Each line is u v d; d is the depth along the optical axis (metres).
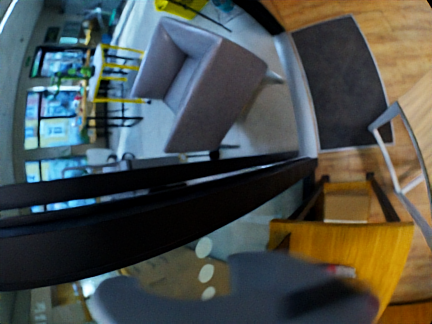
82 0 2.841
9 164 2.463
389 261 0.165
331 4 0.612
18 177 2.798
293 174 0.620
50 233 0.156
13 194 0.208
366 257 0.218
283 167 0.629
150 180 0.396
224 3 1.014
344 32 0.634
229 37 1.381
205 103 0.880
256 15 0.846
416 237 0.351
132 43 3.004
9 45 1.523
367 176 0.712
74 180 0.292
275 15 0.881
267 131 1.268
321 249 0.314
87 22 3.428
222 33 1.430
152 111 2.511
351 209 0.599
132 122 3.083
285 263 0.066
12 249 0.118
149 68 1.173
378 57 0.502
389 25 0.320
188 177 0.465
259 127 1.317
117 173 0.349
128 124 3.234
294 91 1.049
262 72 0.900
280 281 0.052
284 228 0.395
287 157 0.929
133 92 1.321
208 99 0.868
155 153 2.537
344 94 0.773
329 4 0.625
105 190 0.330
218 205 0.333
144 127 2.735
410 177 0.448
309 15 0.786
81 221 0.200
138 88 1.292
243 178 0.477
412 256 0.341
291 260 0.067
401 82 0.413
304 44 0.898
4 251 0.110
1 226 0.141
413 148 0.421
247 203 0.396
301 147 1.073
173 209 0.269
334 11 0.622
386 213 0.274
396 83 0.448
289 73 1.048
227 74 0.794
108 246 0.201
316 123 0.966
